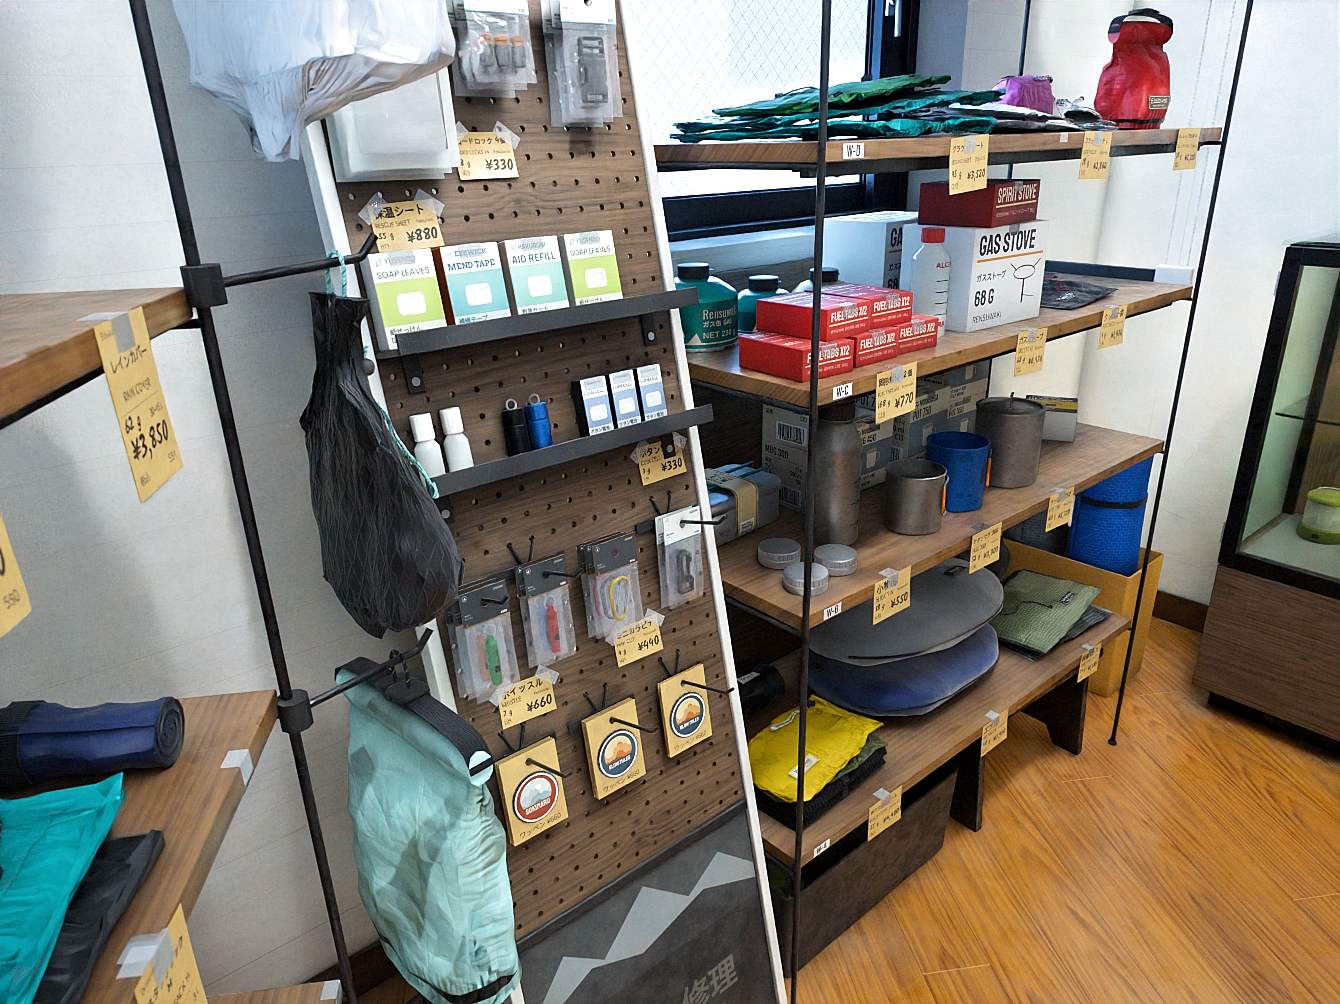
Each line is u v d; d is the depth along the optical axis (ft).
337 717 3.789
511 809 2.882
